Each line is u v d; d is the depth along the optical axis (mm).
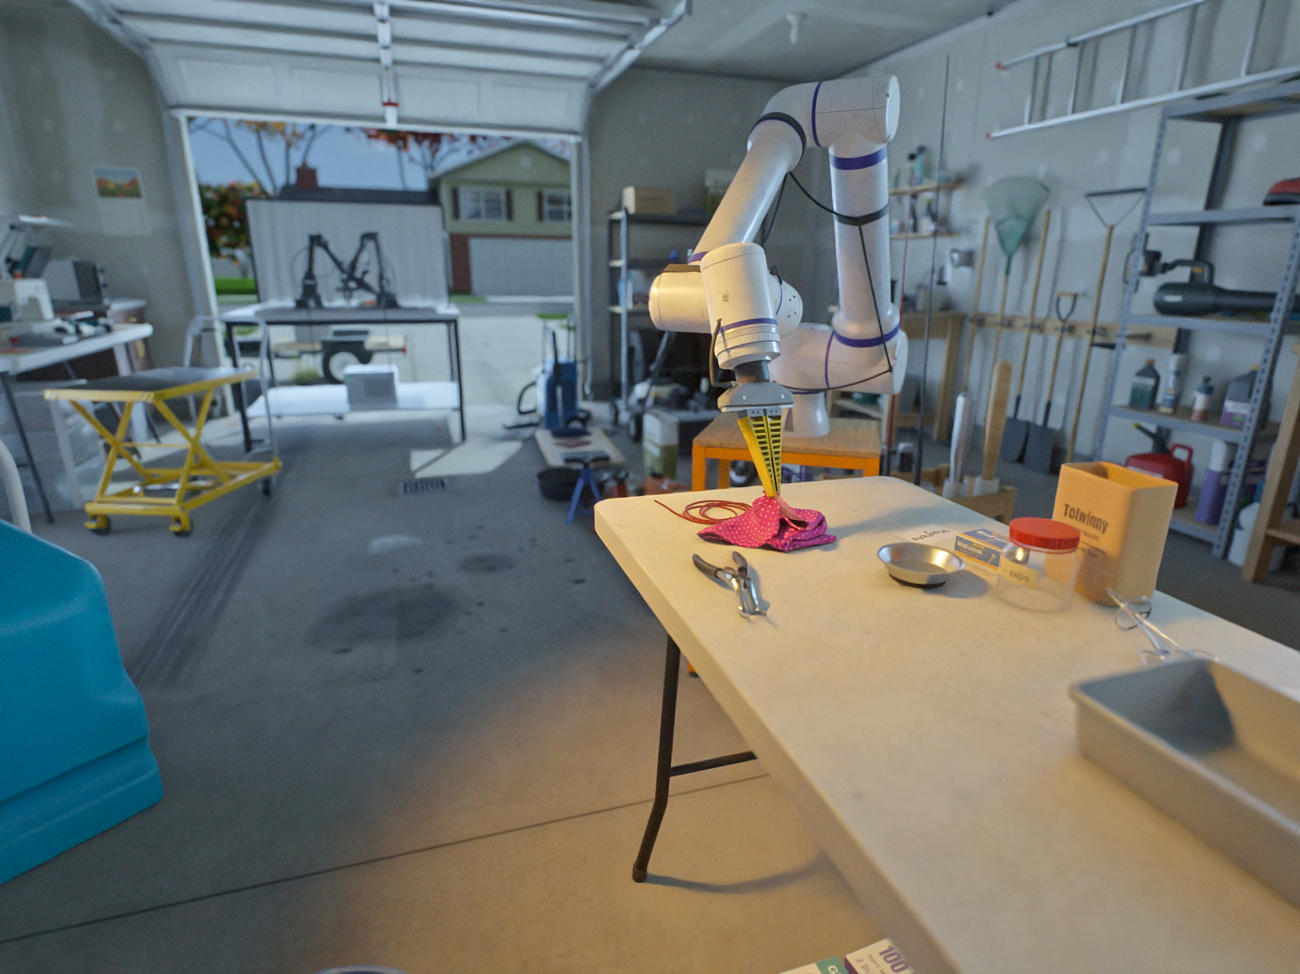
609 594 2676
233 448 4708
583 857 1486
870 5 4455
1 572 1400
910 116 5292
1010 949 445
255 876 1431
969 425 2423
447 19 4020
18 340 3450
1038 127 4163
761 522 1109
